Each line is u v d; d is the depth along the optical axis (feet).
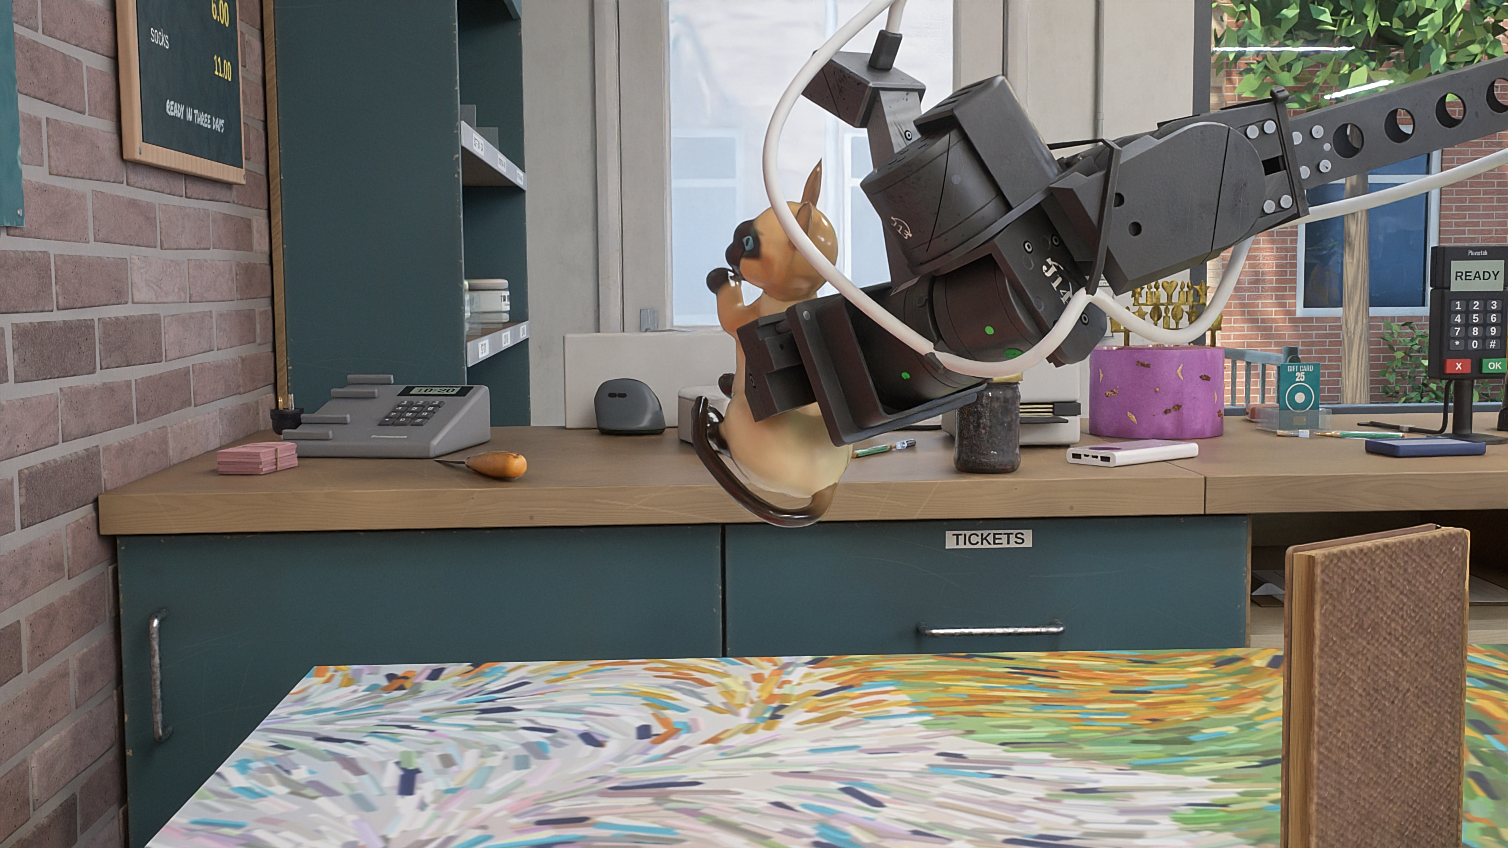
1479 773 3.438
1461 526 7.260
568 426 7.387
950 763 3.528
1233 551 5.636
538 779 3.441
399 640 5.470
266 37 7.641
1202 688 4.150
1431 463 5.799
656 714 3.943
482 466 5.628
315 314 7.770
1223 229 2.361
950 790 3.344
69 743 5.010
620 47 13.130
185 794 5.469
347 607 5.449
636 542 5.494
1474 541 7.149
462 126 7.801
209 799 3.333
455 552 5.457
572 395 7.375
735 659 4.502
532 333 13.281
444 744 3.707
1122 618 5.631
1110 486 5.482
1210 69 13.593
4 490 4.553
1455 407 6.554
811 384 2.518
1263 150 2.406
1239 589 5.650
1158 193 2.334
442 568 5.458
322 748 3.685
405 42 7.685
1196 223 2.351
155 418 5.954
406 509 5.331
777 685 4.212
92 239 5.312
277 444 5.973
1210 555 5.632
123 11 5.511
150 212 5.913
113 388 5.480
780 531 5.524
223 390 6.867
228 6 6.790
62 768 4.948
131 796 5.457
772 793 3.333
